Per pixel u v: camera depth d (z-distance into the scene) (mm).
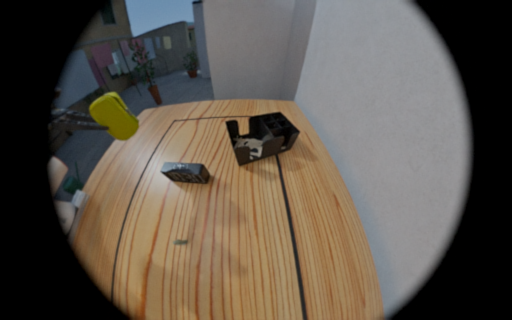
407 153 164
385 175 229
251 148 435
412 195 139
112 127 147
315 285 152
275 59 929
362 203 304
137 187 273
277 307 121
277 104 729
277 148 390
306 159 424
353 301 99
